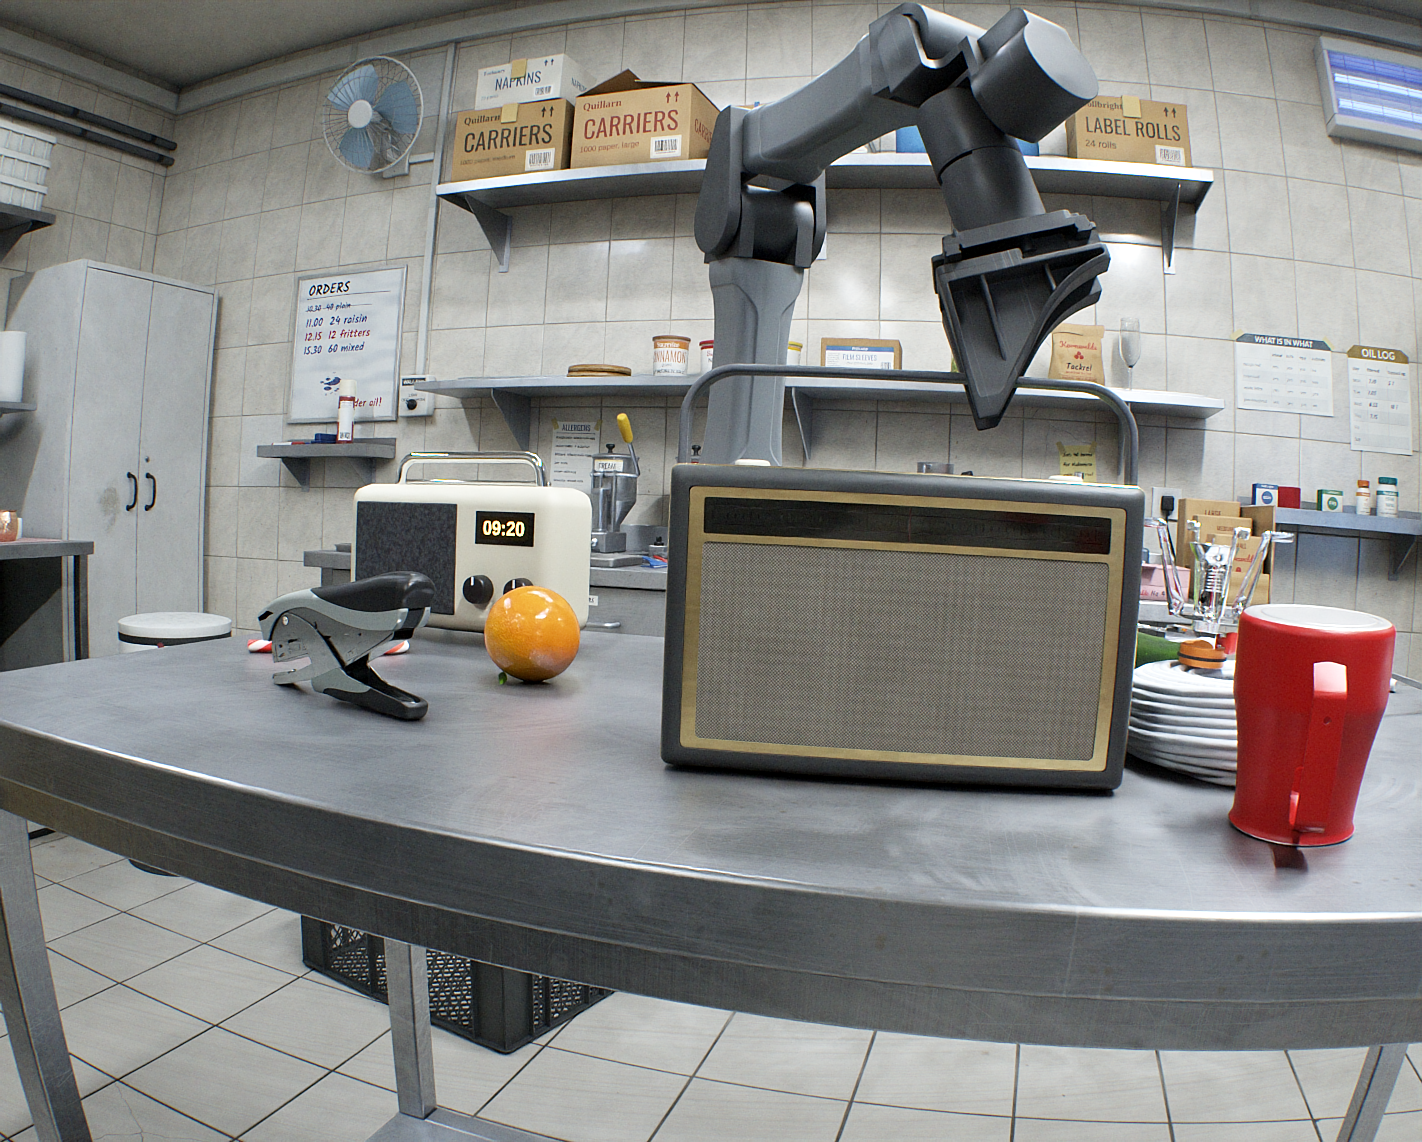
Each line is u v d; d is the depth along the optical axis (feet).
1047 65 1.630
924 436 9.116
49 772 1.722
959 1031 1.376
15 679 2.189
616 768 1.845
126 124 10.773
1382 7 7.195
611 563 7.706
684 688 1.825
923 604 1.740
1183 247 8.260
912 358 9.099
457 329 10.436
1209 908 1.148
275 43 10.610
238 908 7.855
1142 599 6.671
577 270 10.000
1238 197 8.041
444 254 10.440
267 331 11.203
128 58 10.288
